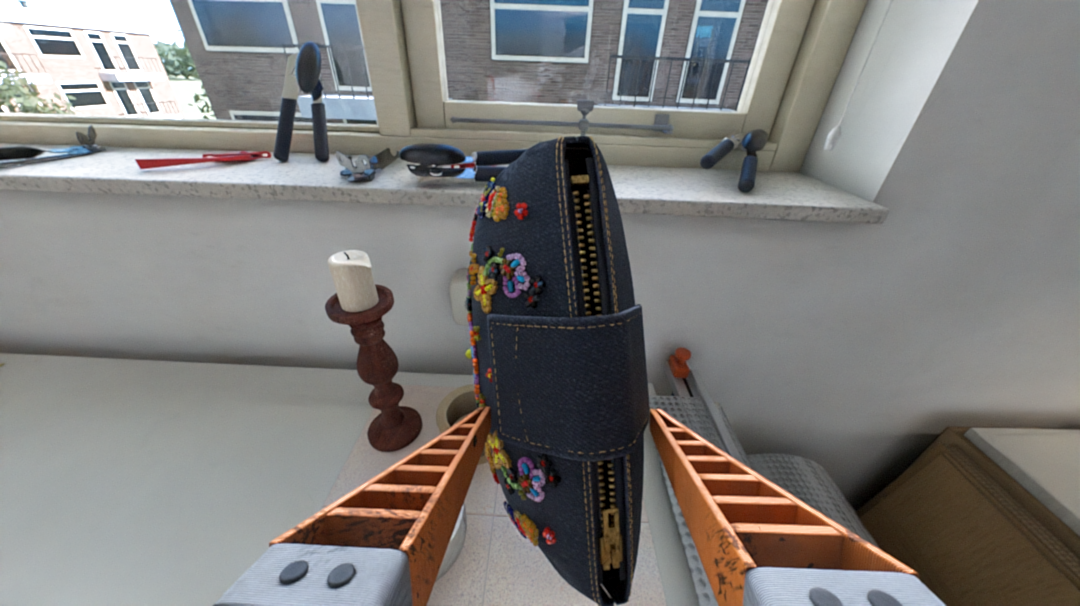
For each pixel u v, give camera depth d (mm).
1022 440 625
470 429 122
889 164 467
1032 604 510
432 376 622
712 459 98
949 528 618
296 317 624
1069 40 389
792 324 602
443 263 560
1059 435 636
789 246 528
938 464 651
